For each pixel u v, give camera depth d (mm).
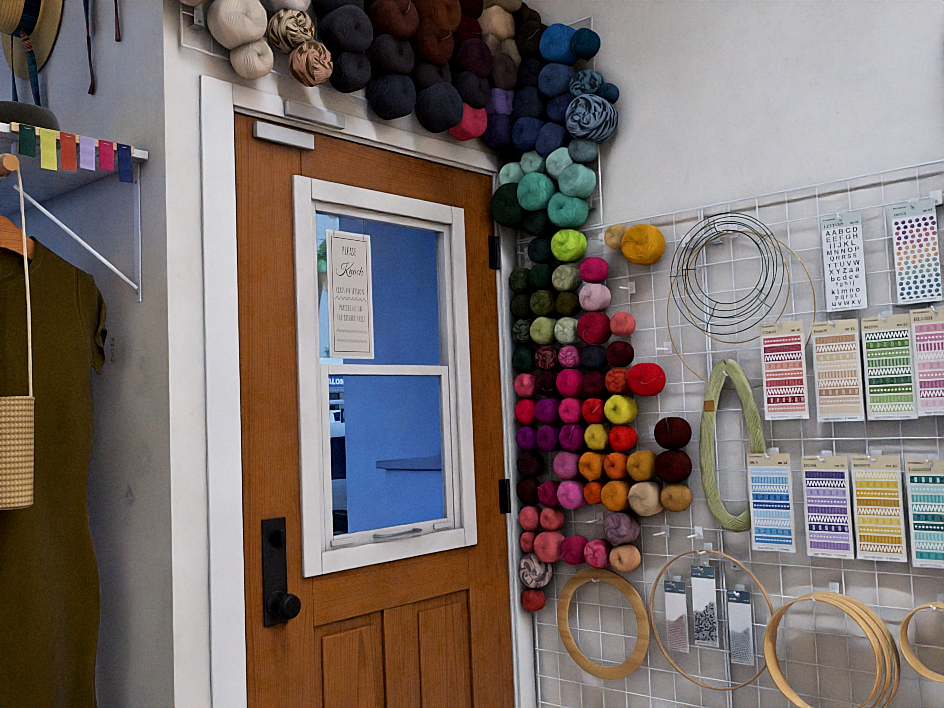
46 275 1981
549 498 2683
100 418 2193
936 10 2110
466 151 2761
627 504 2526
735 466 2402
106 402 2176
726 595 2409
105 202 2207
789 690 2177
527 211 2737
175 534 1978
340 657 2287
